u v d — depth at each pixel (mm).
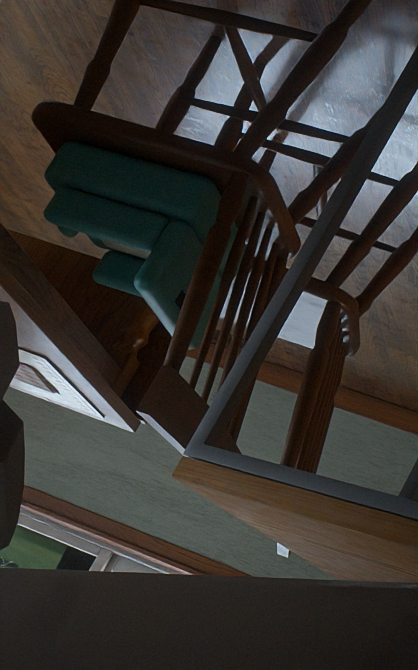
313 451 2609
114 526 4705
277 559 4543
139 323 2982
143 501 4737
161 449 4809
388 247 2911
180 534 4654
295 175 3184
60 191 2215
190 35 2740
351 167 1956
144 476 4777
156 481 4760
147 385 2988
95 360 2792
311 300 2553
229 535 4616
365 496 1624
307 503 1664
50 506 4789
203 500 4691
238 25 2243
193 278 2029
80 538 4832
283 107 2157
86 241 4402
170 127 2591
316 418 2561
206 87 2937
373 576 1890
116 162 2213
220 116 3048
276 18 2530
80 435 4901
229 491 1740
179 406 1979
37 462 4890
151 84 3042
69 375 2633
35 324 2331
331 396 2713
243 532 4610
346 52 2540
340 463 4645
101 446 4864
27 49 3148
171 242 2119
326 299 2515
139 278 2103
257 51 2684
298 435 2392
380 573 1837
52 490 4829
